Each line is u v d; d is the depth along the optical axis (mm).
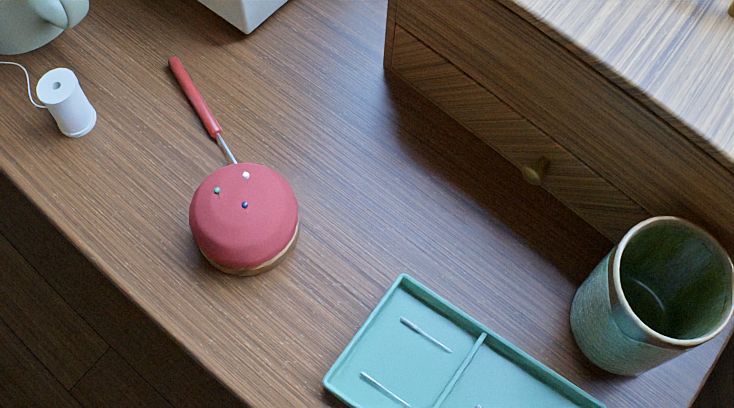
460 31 416
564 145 422
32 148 474
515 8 366
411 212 463
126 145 477
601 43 353
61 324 1143
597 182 422
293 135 485
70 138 479
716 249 361
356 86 503
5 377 1099
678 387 418
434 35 438
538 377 417
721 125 335
